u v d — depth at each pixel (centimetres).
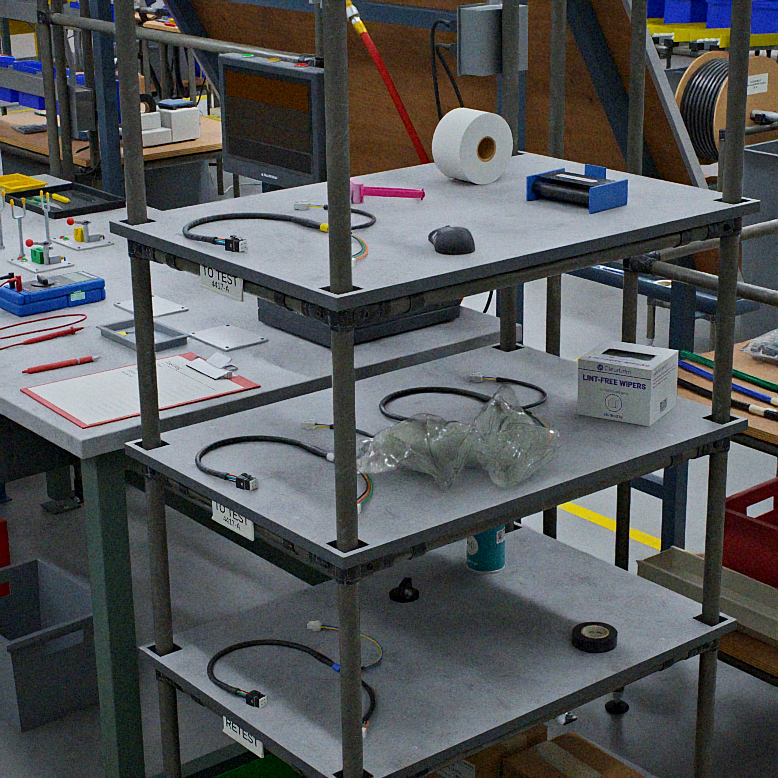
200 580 418.6
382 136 431.5
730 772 332.6
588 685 253.0
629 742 343.7
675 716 353.1
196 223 240.3
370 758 234.6
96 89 448.3
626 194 248.5
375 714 245.9
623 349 265.8
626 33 330.7
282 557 375.4
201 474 243.2
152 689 367.3
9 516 458.3
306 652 264.2
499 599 280.6
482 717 244.6
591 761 281.4
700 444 255.6
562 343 596.4
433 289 216.9
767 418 312.2
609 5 328.3
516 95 282.6
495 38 280.3
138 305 247.0
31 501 467.9
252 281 218.5
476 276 218.3
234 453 250.9
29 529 449.8
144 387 251.0
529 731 290.8
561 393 274.0
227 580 418.4
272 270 217.2
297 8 371.9
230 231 237.4
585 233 233.1
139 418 264.2
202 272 229.6
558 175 251.6
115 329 307.3
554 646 264.8
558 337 325.6
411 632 270.0
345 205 204.2
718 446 260.6
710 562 268.5
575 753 283.9
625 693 362.5
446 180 267.1
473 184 264.0
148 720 354.9
